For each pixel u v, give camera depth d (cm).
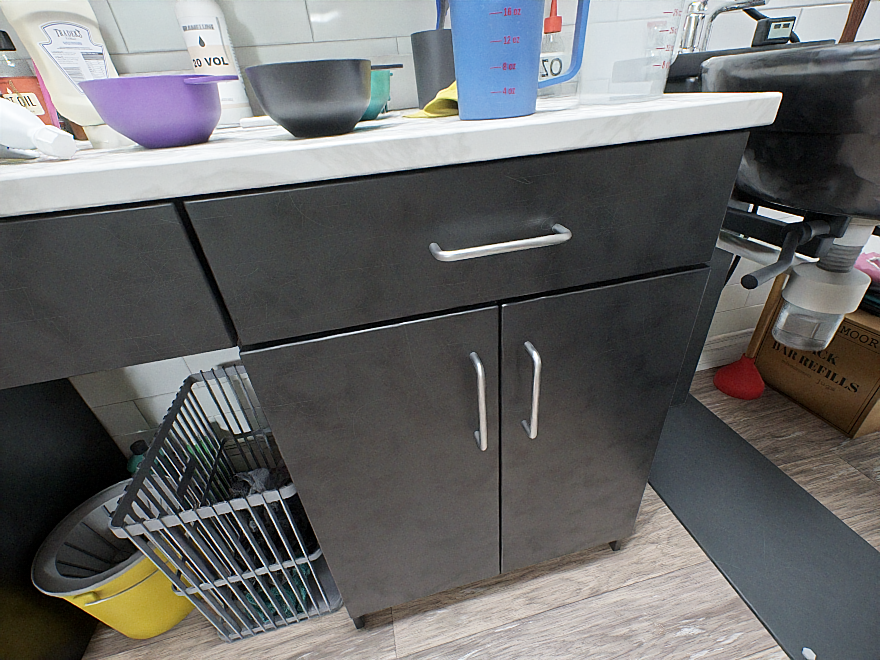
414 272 42.2
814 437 112.1
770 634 74.6
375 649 77.3
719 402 126.1
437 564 71.6
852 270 66.8
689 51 77.0
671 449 110.6
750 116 41.1
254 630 79.4
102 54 43.6
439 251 38.8
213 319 39.8
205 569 66.8
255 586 73.6
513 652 75.2
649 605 80.1
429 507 62.9
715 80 57.5
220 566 67.2
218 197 34.6
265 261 38.1
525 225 42.5
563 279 47.1
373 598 72.3
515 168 39.2
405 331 45.6
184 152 35.1
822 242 60.7
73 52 41.6
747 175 59.8
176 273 36.8
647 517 95.7
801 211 78.2
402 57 73.7
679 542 90.2
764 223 68.6
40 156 42.4
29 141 35.3
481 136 36.0
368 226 38.7
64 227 33.0
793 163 51.5
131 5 63.6
